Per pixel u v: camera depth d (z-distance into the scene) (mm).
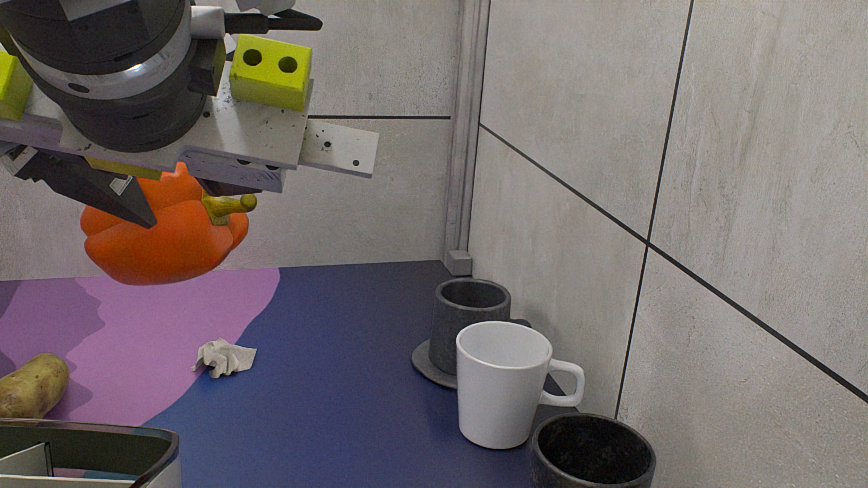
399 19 977
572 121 768
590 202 739
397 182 1058
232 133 320
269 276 1027
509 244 939
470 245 1077
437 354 822
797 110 479
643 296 656
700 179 575
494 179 979
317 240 1057
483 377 677
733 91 536
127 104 265
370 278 1043
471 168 1049
